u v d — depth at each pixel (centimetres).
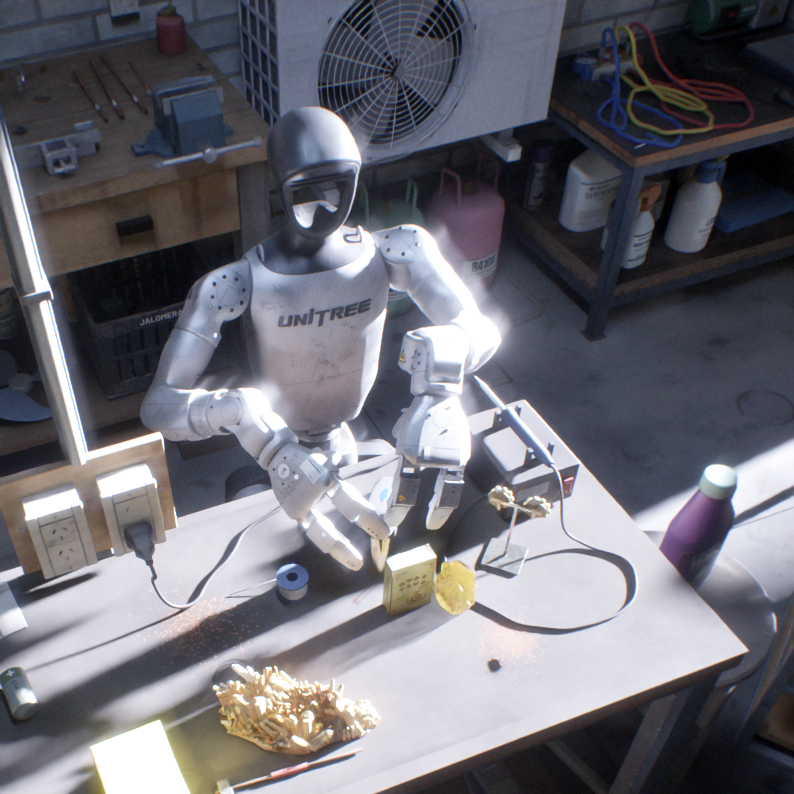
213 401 126.8
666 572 128.0
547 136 318.3
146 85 229.0
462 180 302.8
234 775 111.9
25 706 116.9
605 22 296.4
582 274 295.0
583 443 268.1
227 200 216.9
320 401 148.9
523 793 178.0
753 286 311.9
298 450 120.4
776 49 280.7
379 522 116.9
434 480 142.0
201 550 135.6
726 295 309.6
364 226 290.2
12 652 125.7
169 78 232.2
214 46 259.8
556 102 278.4
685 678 118.3
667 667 118.2
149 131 214.2
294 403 148.4
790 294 307.9
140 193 208.3
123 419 255.1
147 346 250.6
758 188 315.0
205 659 123.1
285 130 121.9
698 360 288.9
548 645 121.4
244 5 238.6
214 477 267.9
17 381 261.1
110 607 129.7
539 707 115.5
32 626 128.3
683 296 310.6
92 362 268.4
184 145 193.2
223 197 216.0
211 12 253.4
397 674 119.8
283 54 225.7
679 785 198.9
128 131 214.8
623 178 262.2
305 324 136.6
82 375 266.6
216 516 139.8
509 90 253.7
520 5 238.1
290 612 127.3
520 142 316.2
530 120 262.5
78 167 204.9
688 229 293.0
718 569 157.9
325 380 145.5
